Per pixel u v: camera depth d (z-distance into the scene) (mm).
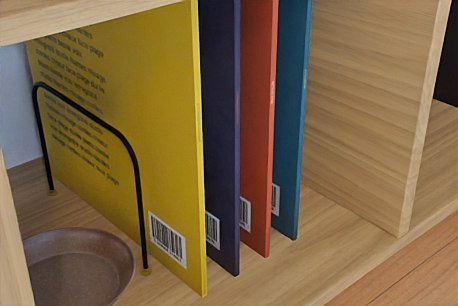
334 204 813
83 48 668
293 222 737
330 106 760
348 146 762
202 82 613
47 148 840
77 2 358
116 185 729
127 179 703
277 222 760
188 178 607
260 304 665
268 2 574
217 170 649
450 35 996
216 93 603
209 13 568
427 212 801
